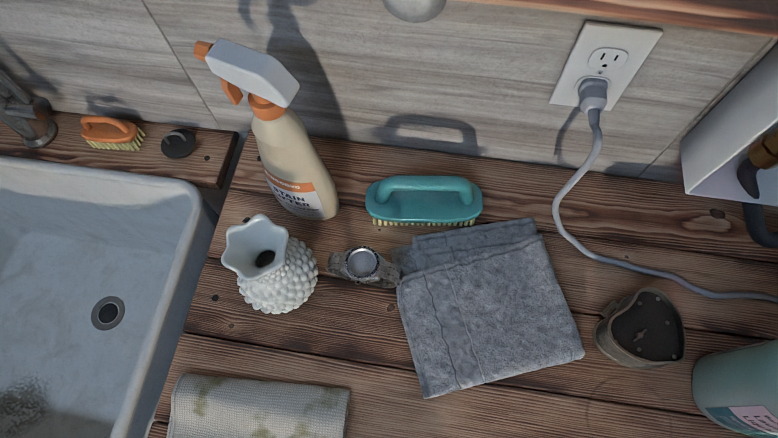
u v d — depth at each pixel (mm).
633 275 557
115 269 944
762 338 525
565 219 591
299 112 608
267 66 368
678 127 512
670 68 436
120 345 879
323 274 569
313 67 521
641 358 468
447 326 522
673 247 572
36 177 698
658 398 499
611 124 527
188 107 637
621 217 590
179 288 603
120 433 512
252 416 482
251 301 510
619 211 594
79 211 809
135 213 770
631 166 598
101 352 874
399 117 583
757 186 500
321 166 502
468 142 609
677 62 428
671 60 427
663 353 478
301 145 455
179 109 646
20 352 876
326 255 577
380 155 636
